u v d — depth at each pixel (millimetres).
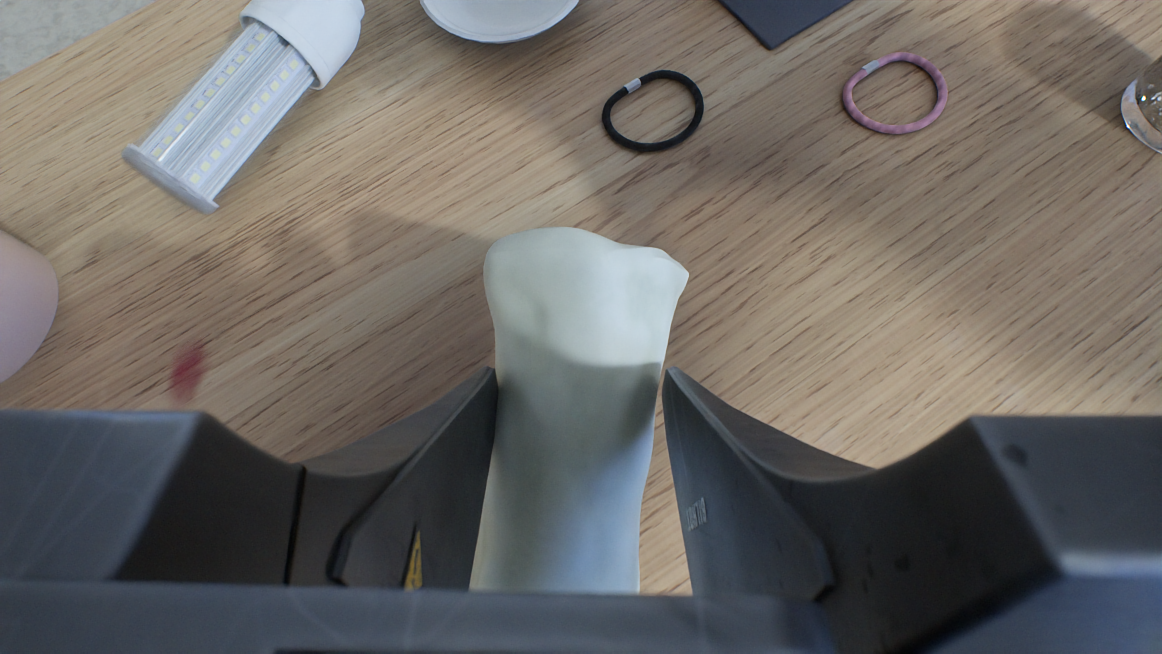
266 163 303
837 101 294
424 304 271
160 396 265
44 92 329
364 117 309
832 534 61
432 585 99
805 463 82
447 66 316
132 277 286
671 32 315
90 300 283
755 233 273
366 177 296
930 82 294
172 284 283
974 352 249
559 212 283
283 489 52
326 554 61
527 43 318
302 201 294
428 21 328
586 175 289
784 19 309
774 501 74
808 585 65
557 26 321
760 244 271
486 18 319
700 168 286
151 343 273
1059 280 257
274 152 305
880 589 52
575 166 291
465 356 262
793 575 69
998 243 264
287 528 53
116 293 283
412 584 87
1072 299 253
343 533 65
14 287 261
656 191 283
